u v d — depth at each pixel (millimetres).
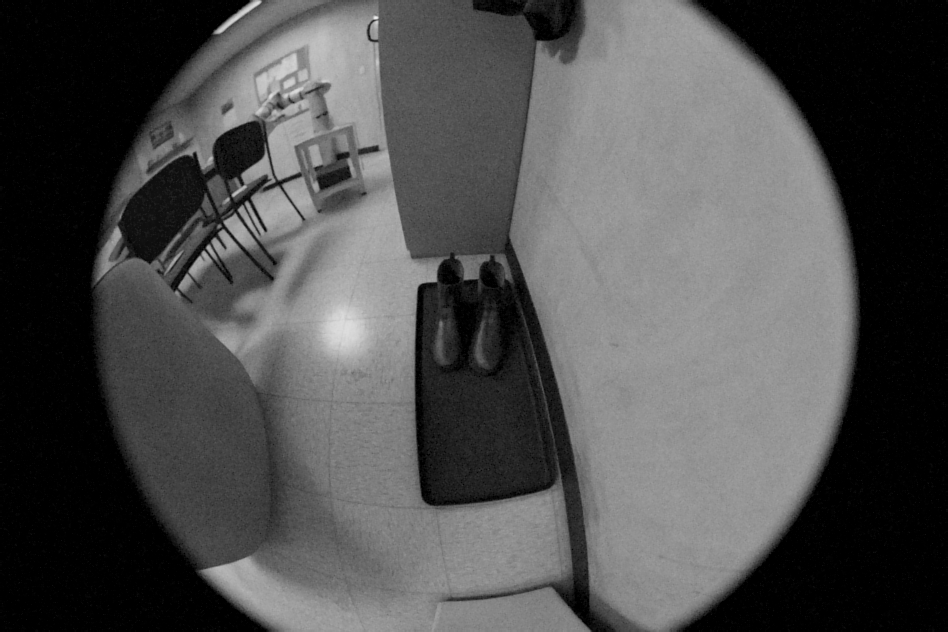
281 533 234
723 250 109
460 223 791
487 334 627
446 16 181
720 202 98
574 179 349
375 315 732
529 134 493
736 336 101
